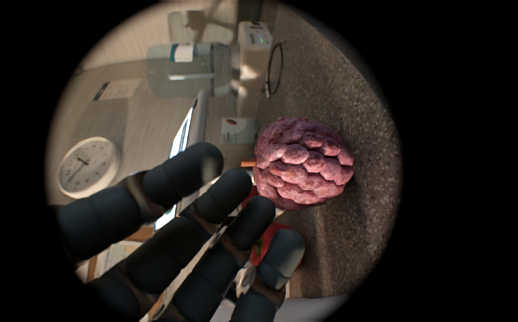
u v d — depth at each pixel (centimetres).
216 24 93.6
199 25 94.0
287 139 10.7
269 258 6.4
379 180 10.0
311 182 10.2
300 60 21.9
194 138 25.1
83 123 78.7
